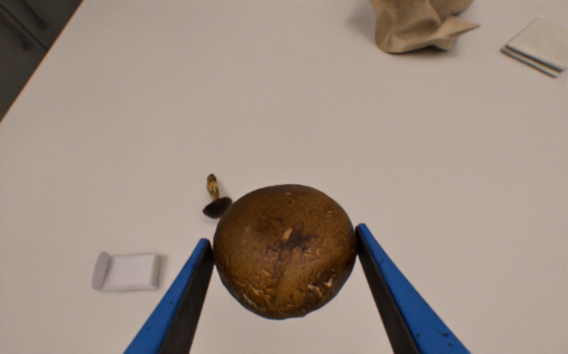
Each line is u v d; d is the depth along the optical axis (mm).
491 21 413
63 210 394
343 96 399
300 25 477
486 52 391
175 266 333
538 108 343
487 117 349
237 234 112
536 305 261
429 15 370
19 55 871
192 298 100
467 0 402
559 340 247
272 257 102
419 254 295
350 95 398
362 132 369
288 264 101
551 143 322
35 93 517
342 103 394
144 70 494
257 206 117
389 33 429
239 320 297
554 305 258
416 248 298
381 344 267
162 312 88
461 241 294
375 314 279
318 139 376
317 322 284
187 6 555
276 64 448
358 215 323
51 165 434
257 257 104
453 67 389
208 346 291
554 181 304
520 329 255
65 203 399
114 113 460
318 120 389
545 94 350
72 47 560
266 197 120
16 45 862
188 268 107
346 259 108
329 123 384
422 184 327
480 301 269
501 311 263
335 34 455
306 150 371
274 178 361
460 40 408
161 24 544
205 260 118
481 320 263
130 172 403
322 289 104
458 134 346
